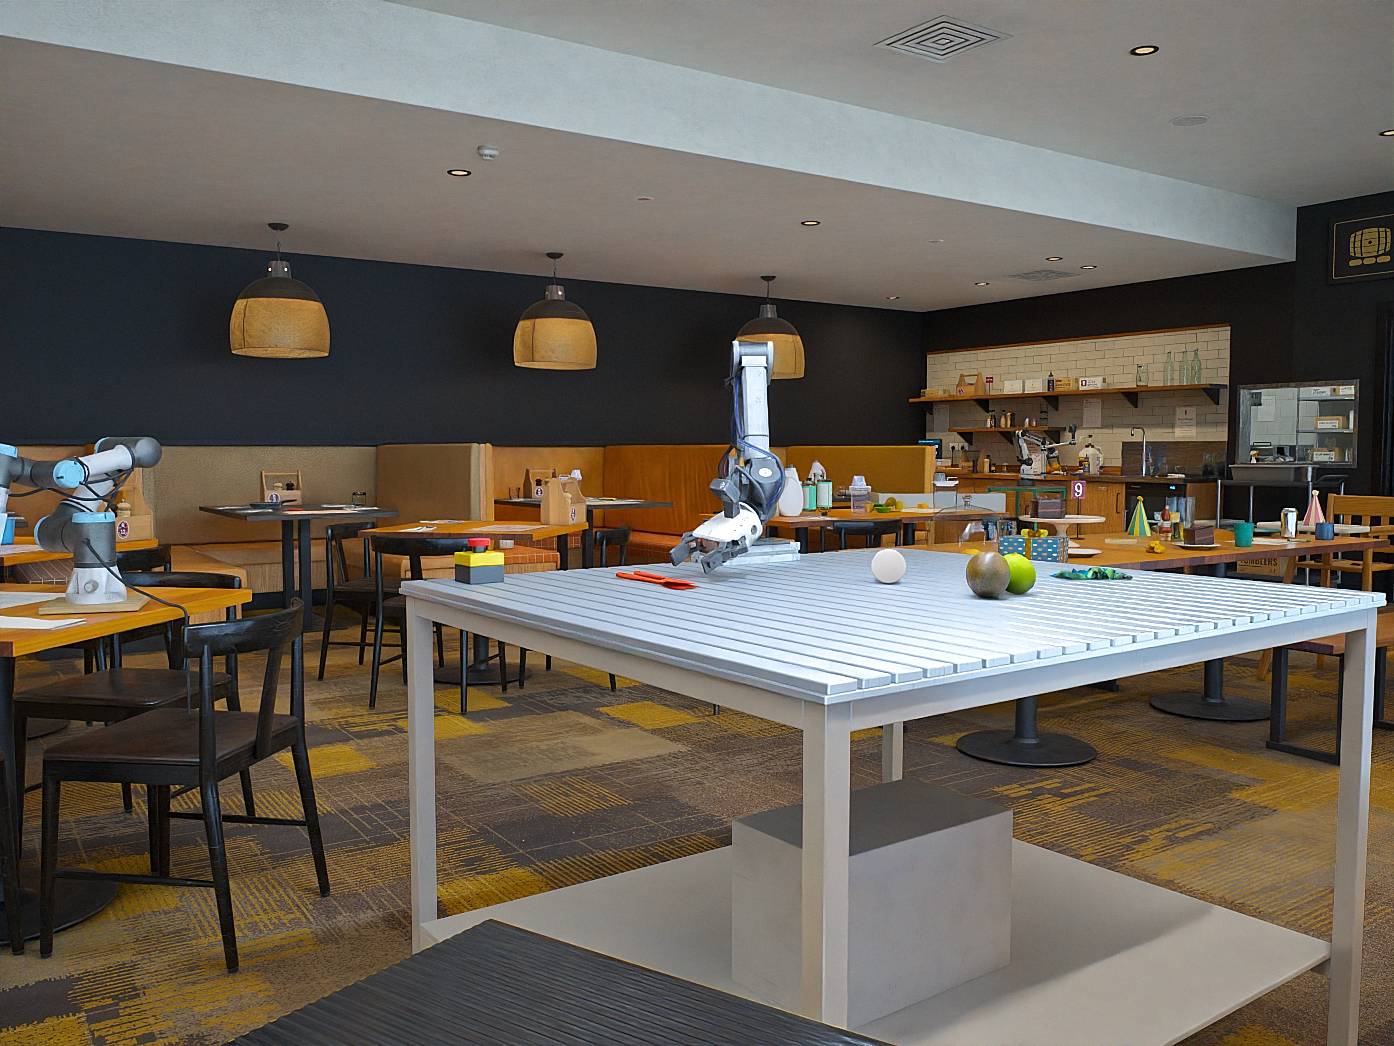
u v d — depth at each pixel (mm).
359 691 5265
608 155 5726
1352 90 5921
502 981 1008
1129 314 10036
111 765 2430
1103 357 10265
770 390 11064
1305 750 4113
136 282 7932
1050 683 1411
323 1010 952
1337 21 4970
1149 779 3848
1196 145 7018
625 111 5451
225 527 8245
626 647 1479
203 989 2334
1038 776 3888
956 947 1857
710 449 8598
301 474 8523
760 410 2300
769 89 5915
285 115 5027
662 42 5279
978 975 1894
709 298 10613
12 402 7553
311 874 2979
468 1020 938
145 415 8010
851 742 4349
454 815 3469
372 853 3137
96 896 2760
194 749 2451
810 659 1316
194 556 7267
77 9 4155
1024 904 2203
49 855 2458
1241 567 8781
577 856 3119
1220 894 2841
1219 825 3369
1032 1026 1732
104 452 2683
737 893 1869
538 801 3611
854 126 6247
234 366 8324
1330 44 5254
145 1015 2223
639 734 4472
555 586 2042
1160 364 9791
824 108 6124
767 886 1805
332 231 7690
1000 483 10578
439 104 4939
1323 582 5675
